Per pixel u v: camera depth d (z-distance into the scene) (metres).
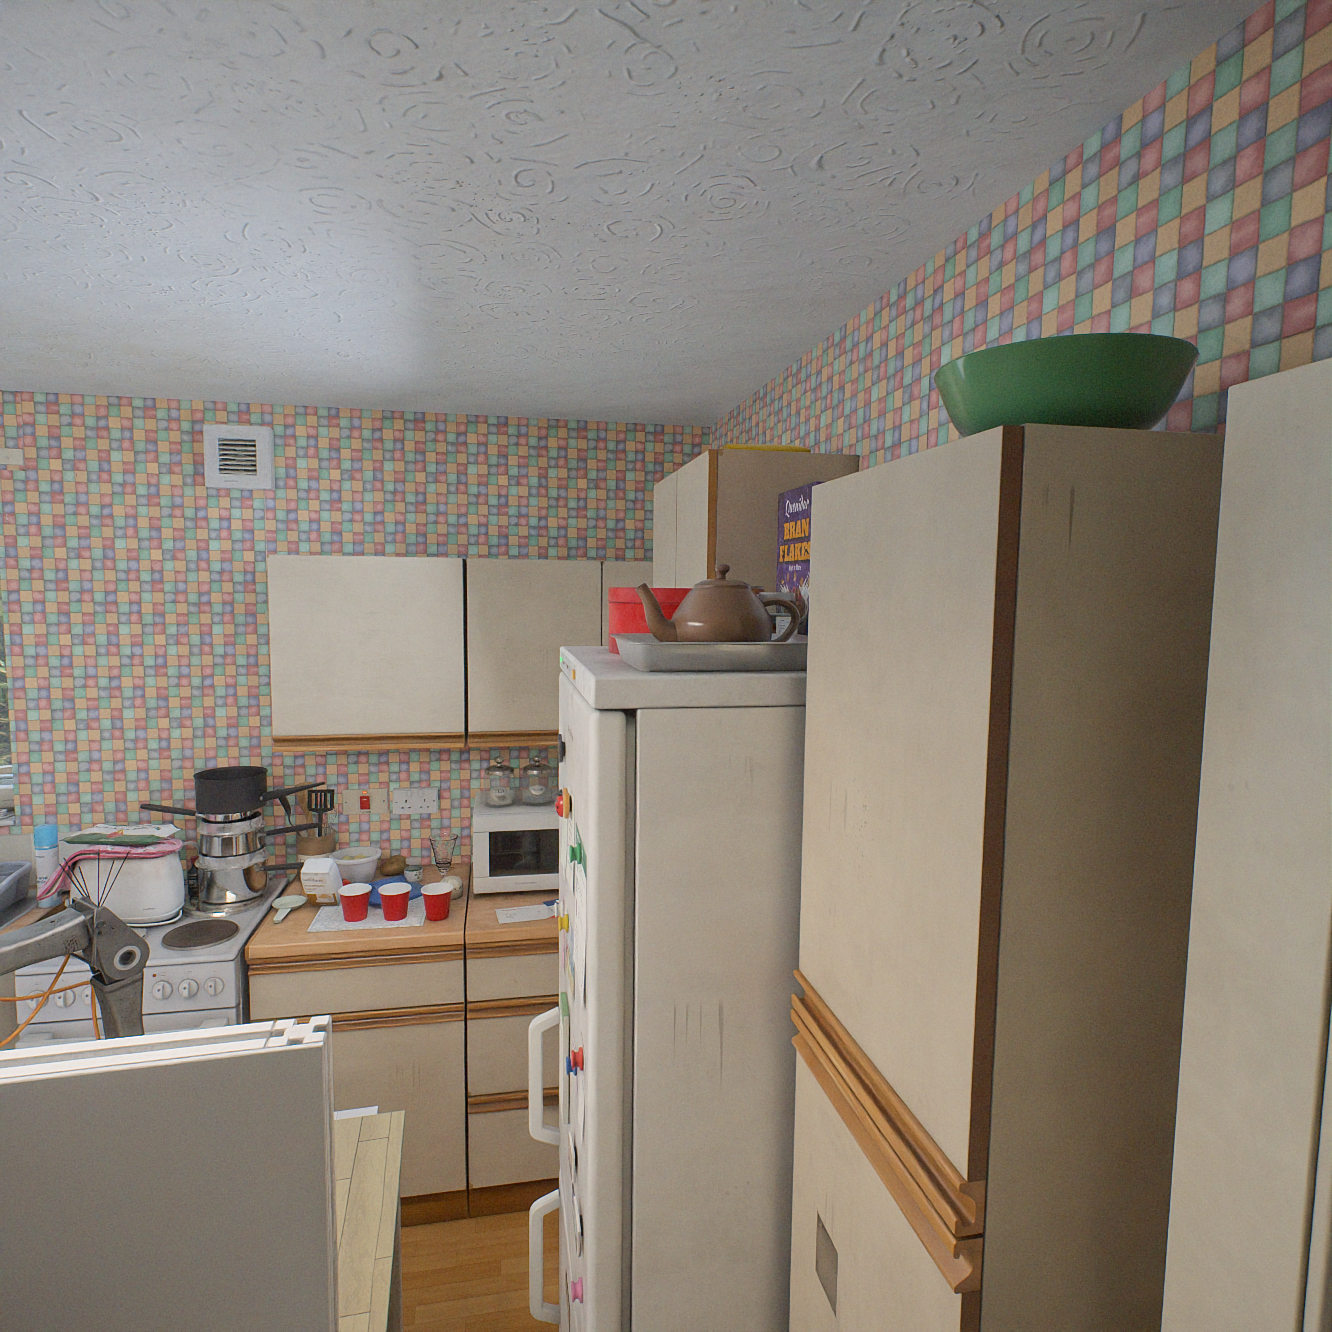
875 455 1.635
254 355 2.071
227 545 2.638
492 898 2.549
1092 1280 0.725
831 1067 0.952
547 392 2.425
